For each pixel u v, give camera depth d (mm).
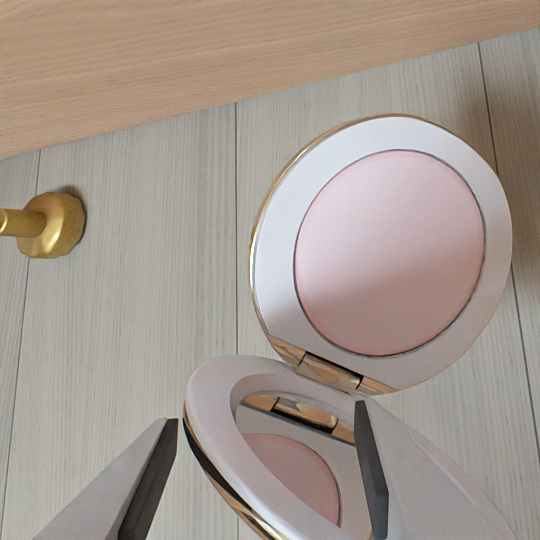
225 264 323
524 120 293
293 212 151
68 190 372
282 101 340
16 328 355
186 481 296
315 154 155
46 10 227
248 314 311
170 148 356
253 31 265
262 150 336
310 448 122
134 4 231
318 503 104
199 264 328
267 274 148
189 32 258
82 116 337
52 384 336
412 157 169
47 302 353
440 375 273
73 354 337
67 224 348
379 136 163
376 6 257
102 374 328
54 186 376
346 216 159
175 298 327
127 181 359
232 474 93
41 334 348
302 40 280
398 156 167
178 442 303
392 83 322
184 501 294
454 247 175
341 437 137
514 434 257
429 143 171
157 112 346
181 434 304
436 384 272
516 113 296
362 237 161
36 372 342
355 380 160
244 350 306
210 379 120
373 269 163
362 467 103
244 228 325
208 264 326
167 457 99
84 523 75
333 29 273
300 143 329
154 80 302
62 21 236
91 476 313
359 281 161
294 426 128
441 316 173
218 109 353
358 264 161
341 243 158
